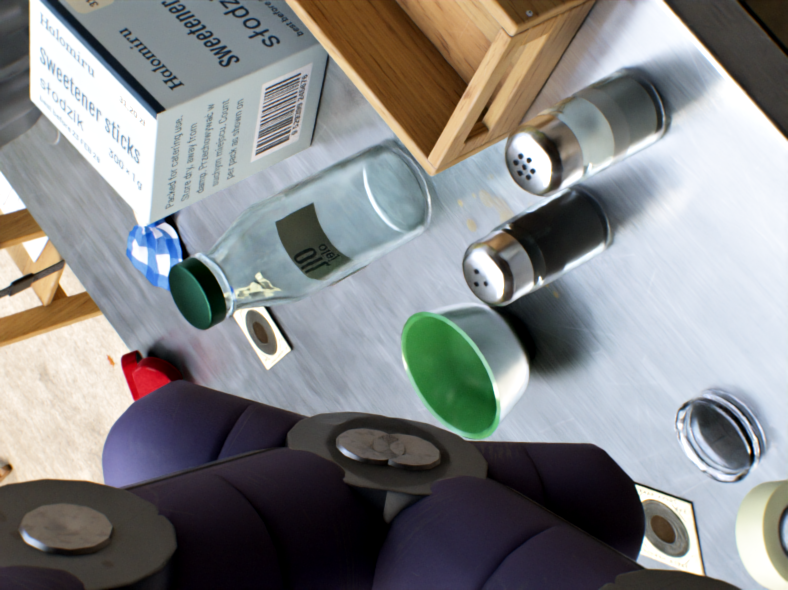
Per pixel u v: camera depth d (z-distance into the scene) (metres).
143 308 1.314
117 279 1.329
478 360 0.937
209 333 1.236
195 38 0.905
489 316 0.885
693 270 0.774
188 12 0.919
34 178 1.372
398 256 0.975
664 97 0.738
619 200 0.794
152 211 0.924
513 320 0.902
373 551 0.162
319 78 0.948
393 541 0.162
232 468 0.161
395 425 0.179
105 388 3.963
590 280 0.840
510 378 0.874
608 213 0.805
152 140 0.877
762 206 0.720
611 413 0.878
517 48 0.726
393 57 0.829
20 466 4.808
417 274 0.968
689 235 0.766
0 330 2.504
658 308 0.807
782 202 0.709
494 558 0.156
